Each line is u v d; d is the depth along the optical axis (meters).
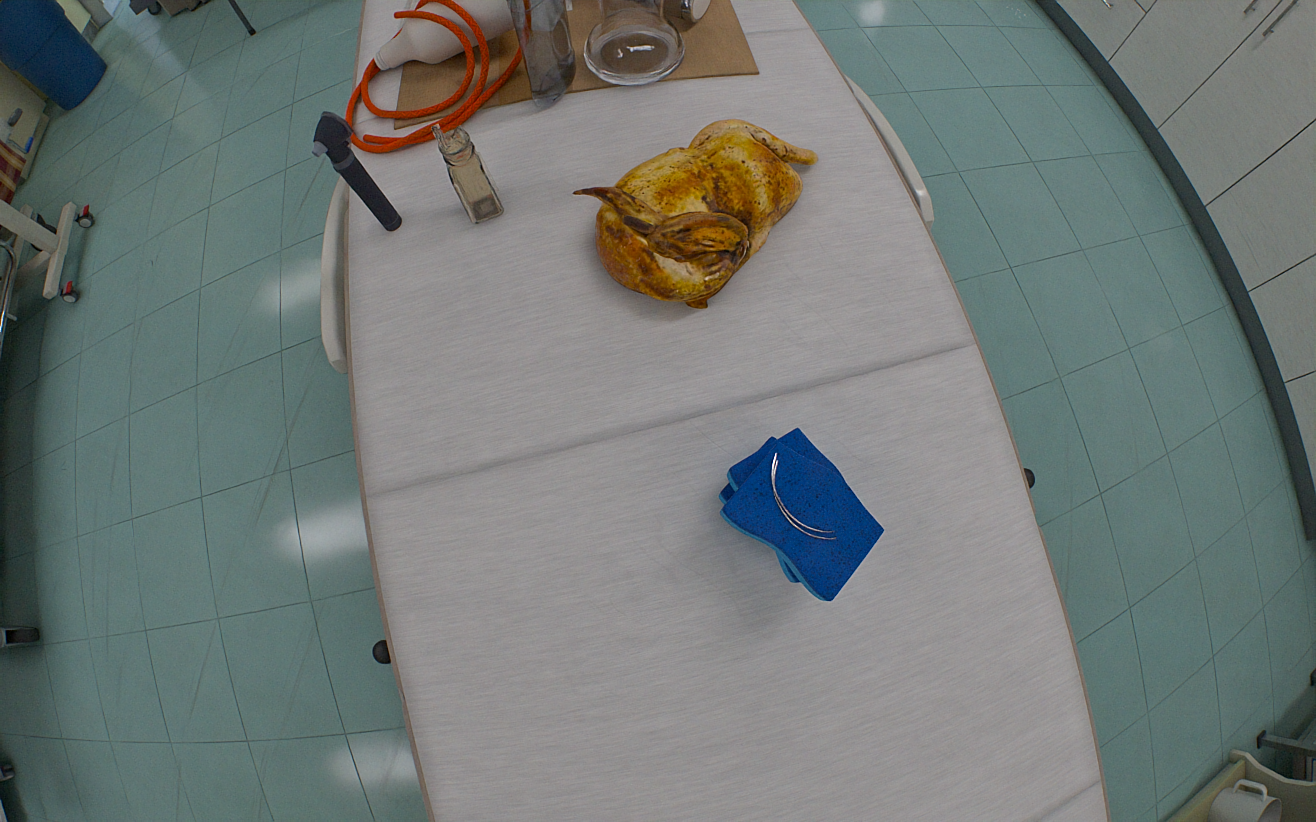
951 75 1.324
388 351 0.487
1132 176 1.241
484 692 0.406
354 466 1.054
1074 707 0.365
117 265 1.228
